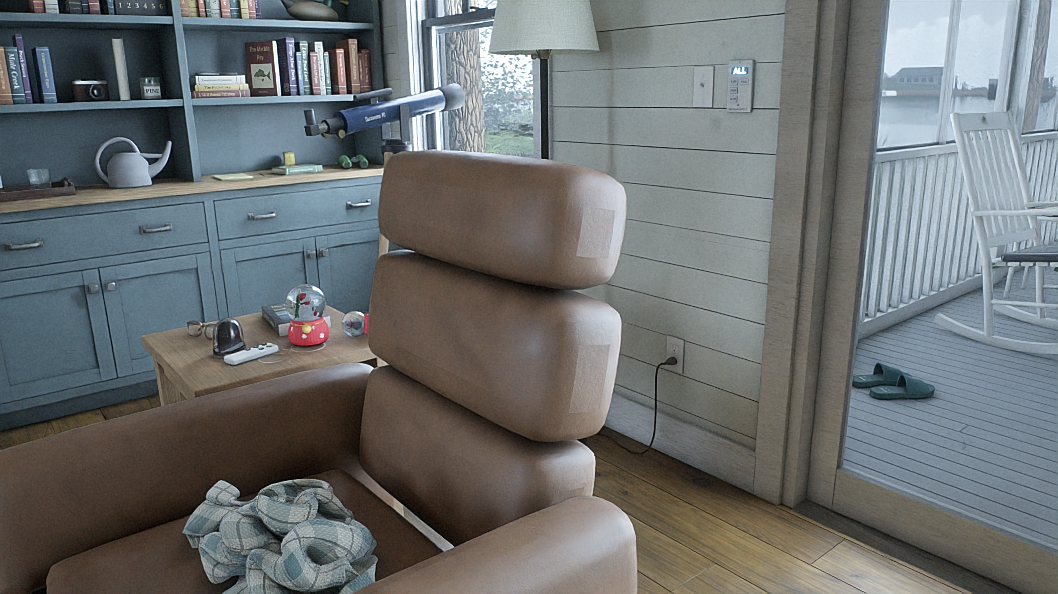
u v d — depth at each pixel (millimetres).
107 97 2936
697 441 2393
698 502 2219
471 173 1205
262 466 1469
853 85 1868
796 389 2090
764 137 2023
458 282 1271
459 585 893
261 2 3379
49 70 2725
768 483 2201
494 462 1189
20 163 2919
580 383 1122
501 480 1173
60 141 2991
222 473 1419
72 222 2729
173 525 1313
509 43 2125
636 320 2538
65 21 2689
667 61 2232
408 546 1244
